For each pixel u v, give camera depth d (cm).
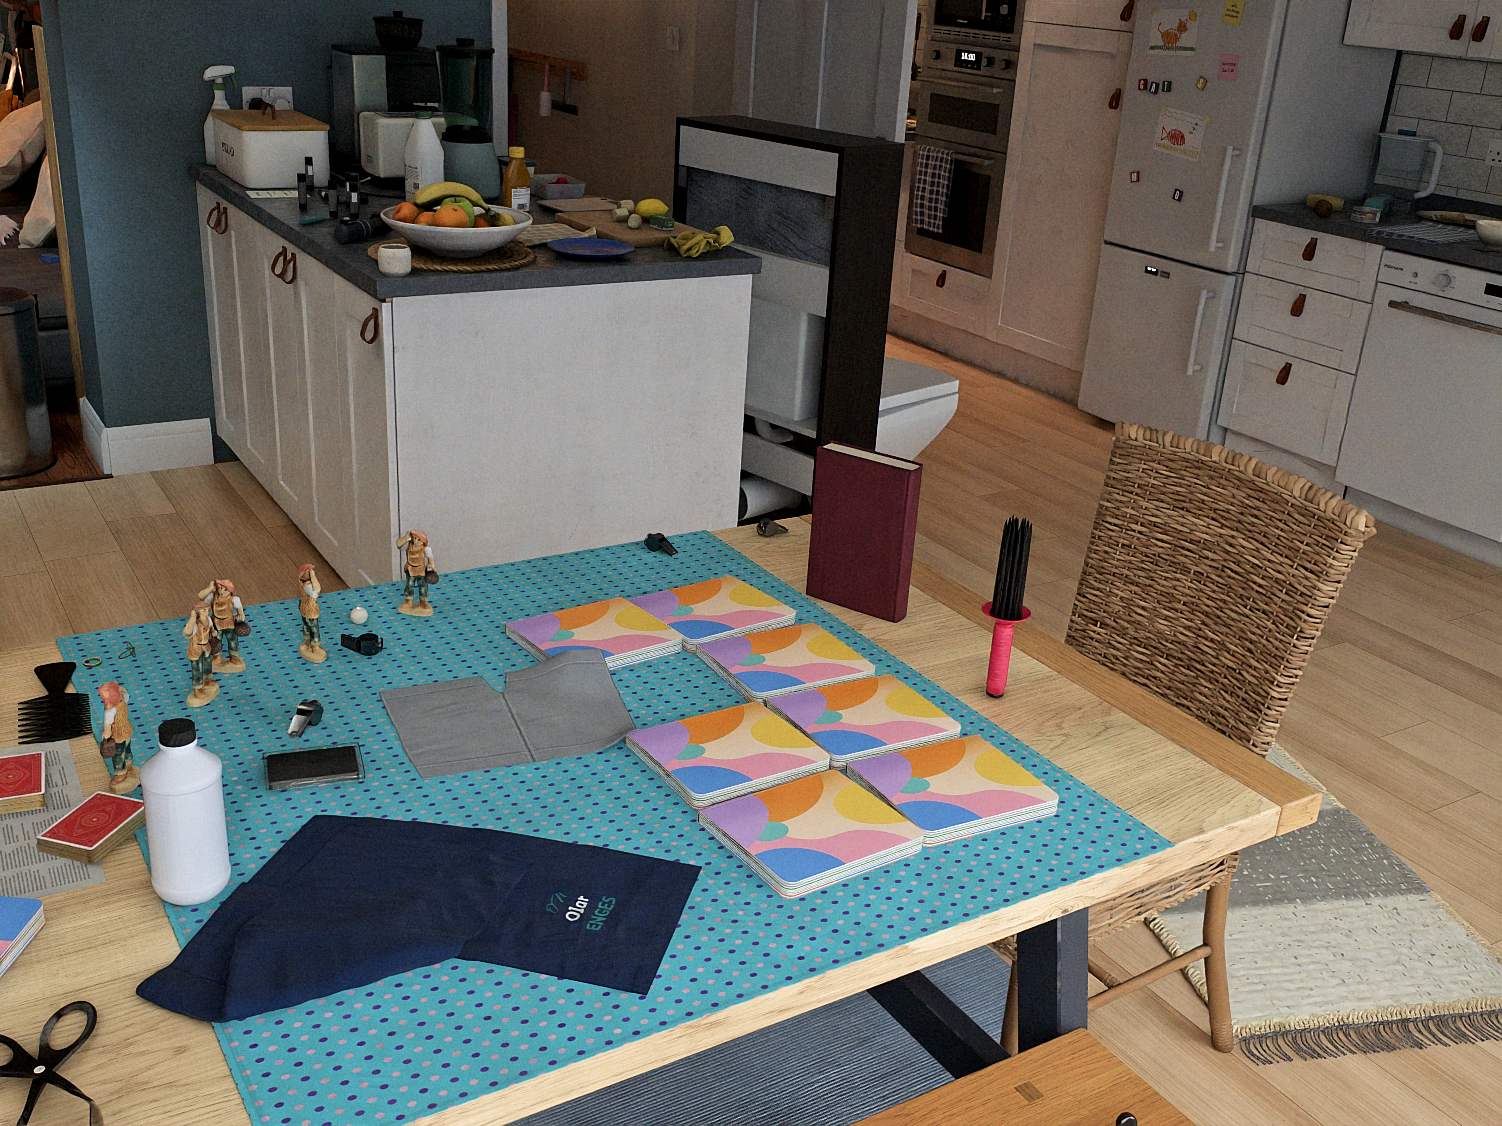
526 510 338.0
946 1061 195.4
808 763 161.3
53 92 426.8
